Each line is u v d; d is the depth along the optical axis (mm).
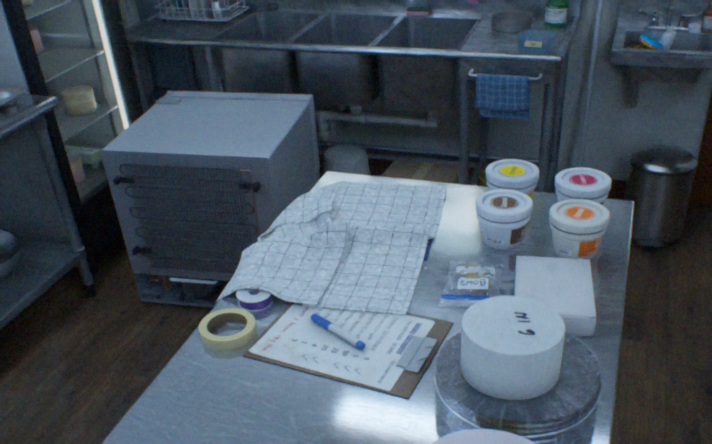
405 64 3025
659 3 3084
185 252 2887
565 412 1169
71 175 3058
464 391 1220
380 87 3134
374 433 1254
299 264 1688
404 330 1471
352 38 3489
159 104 3057
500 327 1201
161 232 2832
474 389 1223
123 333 2938
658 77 2960
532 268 1548
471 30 3133
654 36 3092
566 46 2874
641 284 3022
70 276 3301
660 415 2423
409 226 1766
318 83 3194
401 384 1345
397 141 3833
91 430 2505
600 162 3561
